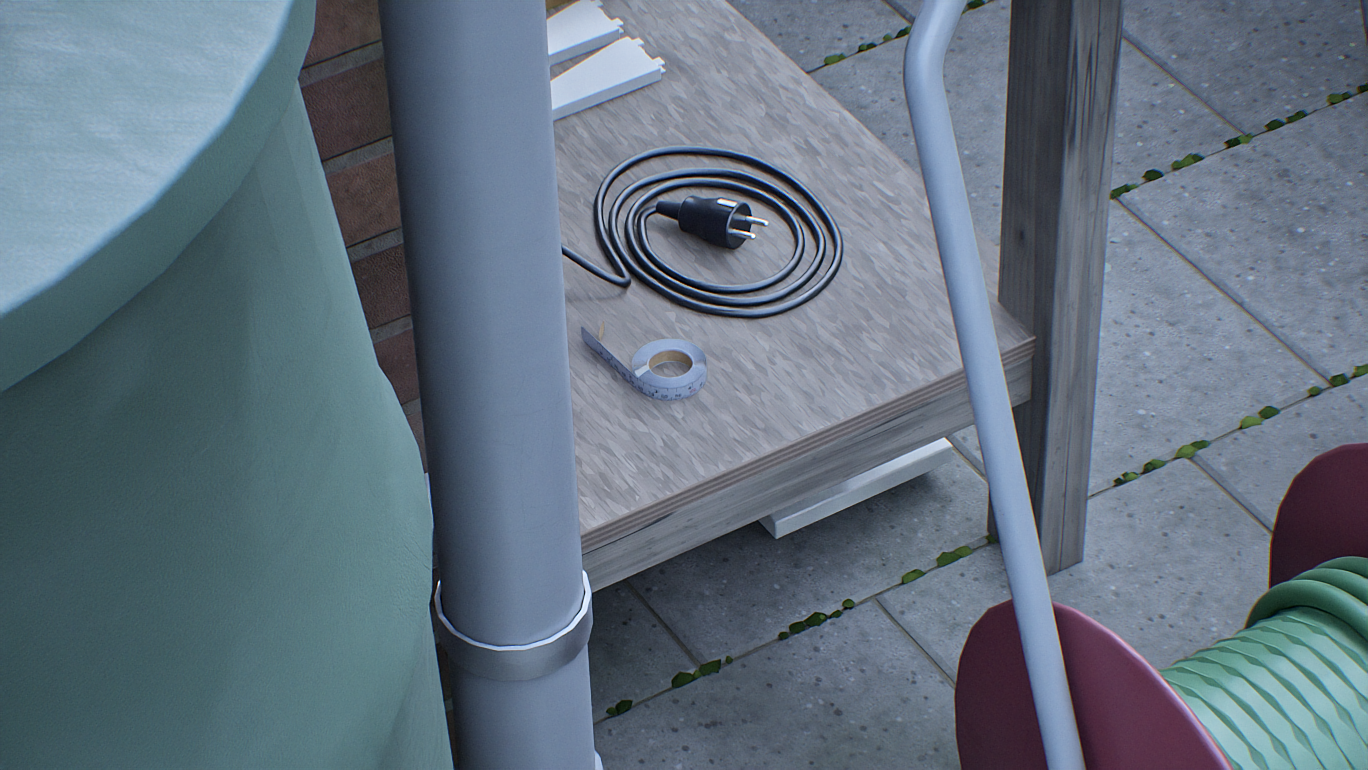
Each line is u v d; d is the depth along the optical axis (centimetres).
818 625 261.3
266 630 117.4
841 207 260.8
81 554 108.1
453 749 216.3
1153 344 283.7
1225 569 264.0
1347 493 212.2
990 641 206.5
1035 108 236.5
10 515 105.2
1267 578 263.1
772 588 264.4
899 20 318.6
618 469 240.3
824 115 269.4
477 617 188.3
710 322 251.5
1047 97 234.5
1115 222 295.6
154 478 109.8
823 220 259.8
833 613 262.1
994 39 315.9
